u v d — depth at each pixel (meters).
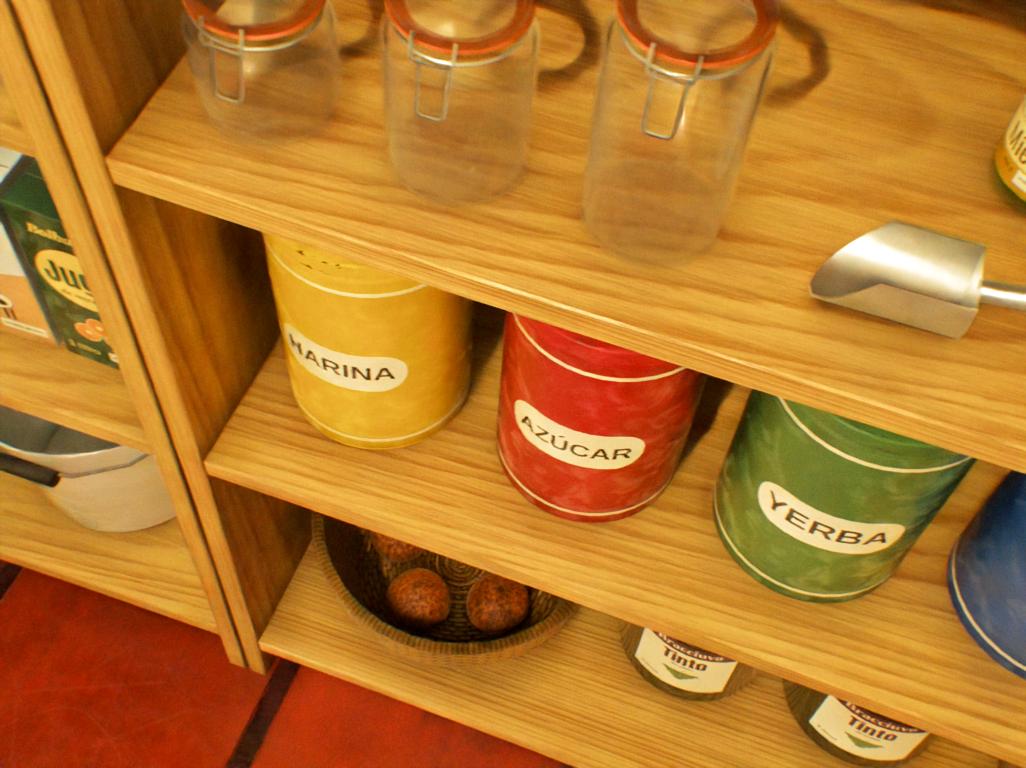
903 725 1.217
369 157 0.755
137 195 0.793
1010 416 0.673
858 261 0.721
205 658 1.464
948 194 0.763
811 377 0.681
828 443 0.822
